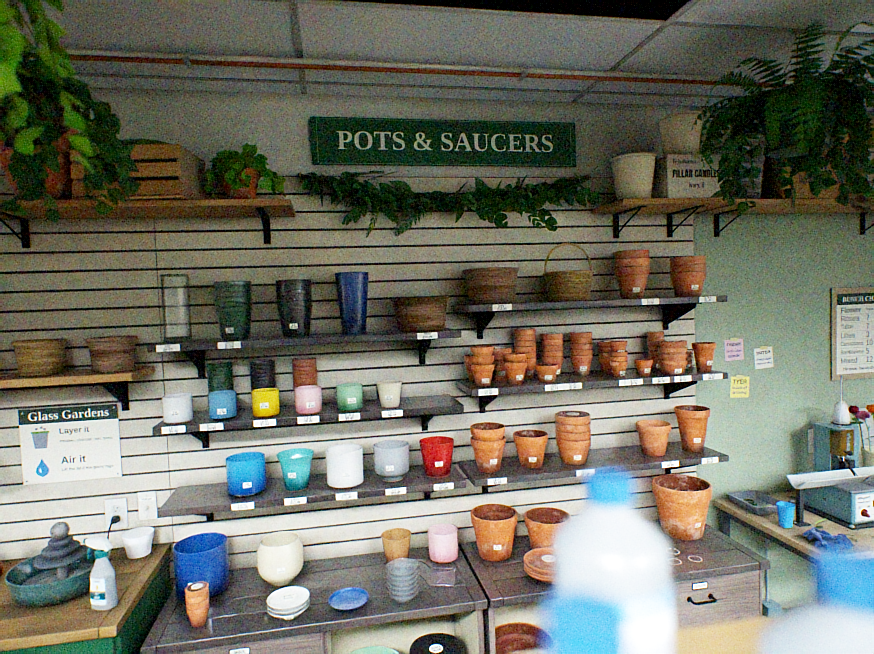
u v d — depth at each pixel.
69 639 1.690
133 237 2.228
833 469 2.653
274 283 2.340
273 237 2.326
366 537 2.451
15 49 0.851
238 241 2.301
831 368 2.874
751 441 2.812
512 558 2.355
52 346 2.031
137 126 2.232
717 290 2.741
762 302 2.790
